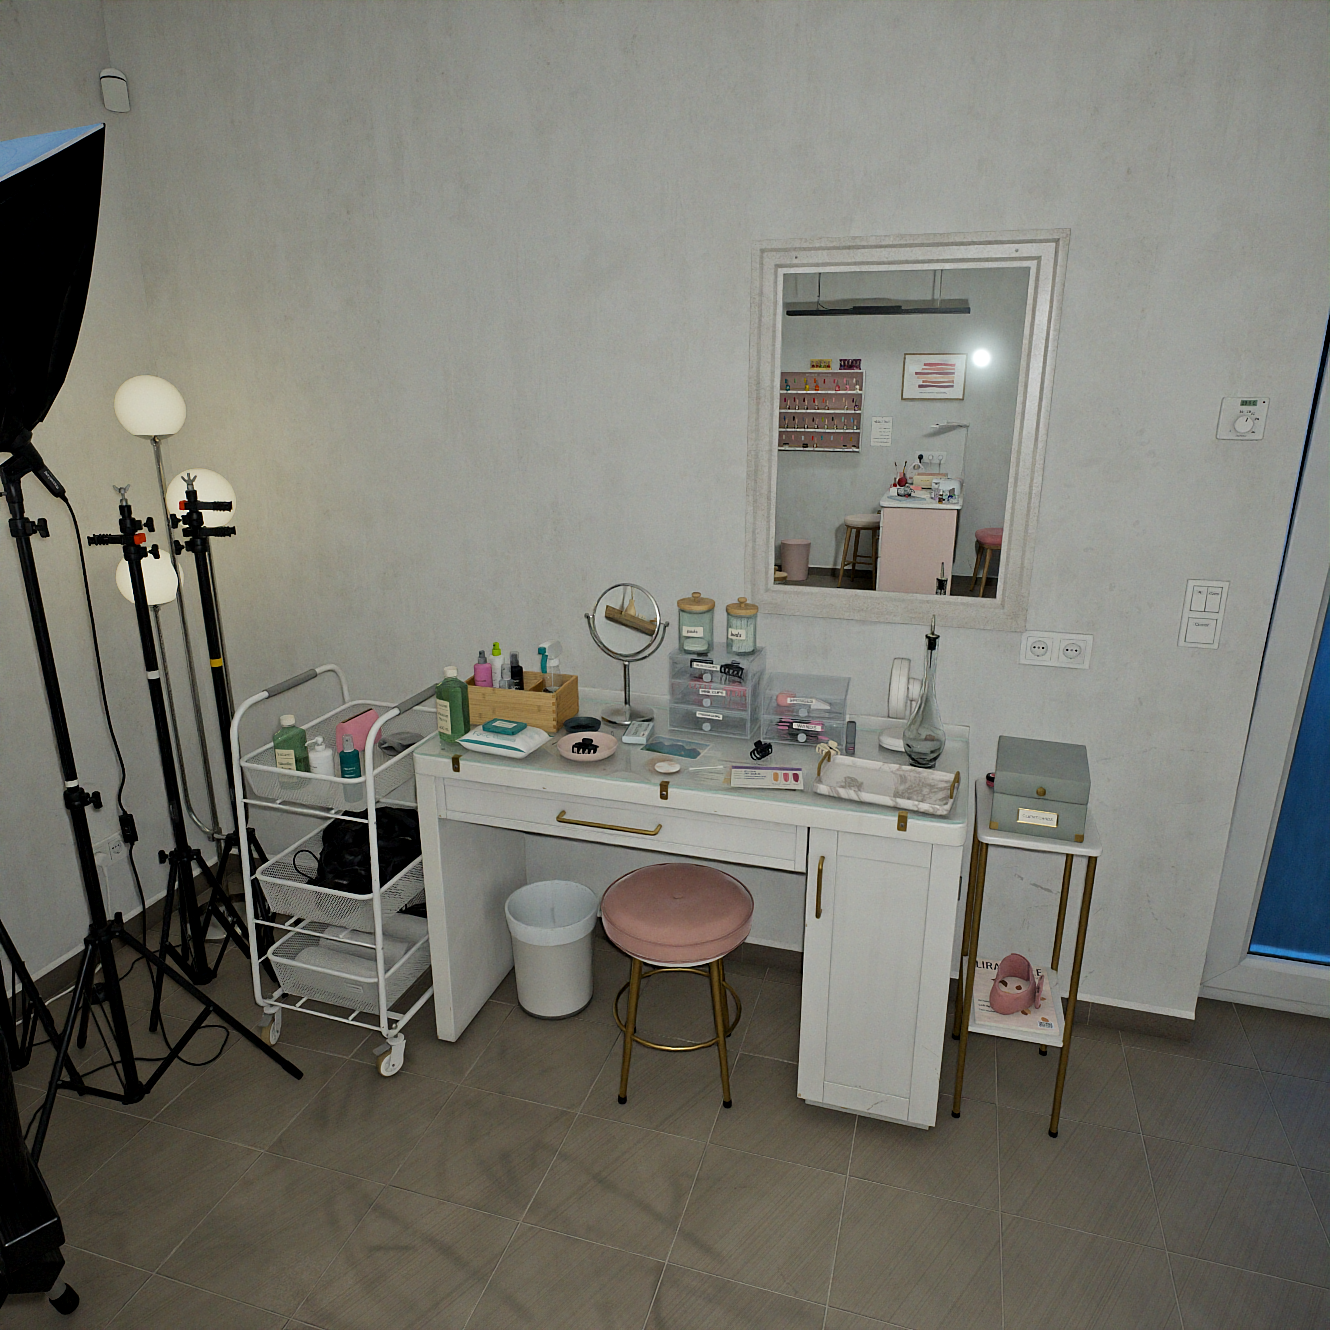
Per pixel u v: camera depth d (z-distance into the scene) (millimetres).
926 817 1838
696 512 2363
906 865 1878
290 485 2687
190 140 2480
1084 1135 2083
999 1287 1740
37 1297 1722
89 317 2490
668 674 2509
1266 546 2018
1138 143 1885
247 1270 1773
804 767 2066
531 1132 2092
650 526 2408
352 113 2333
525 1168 1998
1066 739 2254
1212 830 2215
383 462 2580
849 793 1890
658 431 2333
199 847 3025
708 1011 2483
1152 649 2142
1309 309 1880
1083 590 2149
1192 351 1958
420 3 2213
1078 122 1904
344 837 2441
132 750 2742
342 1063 2299
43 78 2314
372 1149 2046
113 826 2701
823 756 1982
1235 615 2073
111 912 2677
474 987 2435
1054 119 1915
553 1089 2216
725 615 2416
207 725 3012
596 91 2154
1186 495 2035
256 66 2371
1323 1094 2200
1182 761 2191
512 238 2304
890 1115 2048
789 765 2076
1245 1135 2083
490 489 2509
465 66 2223
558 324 2331
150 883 2847
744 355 2222
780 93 2046
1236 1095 2197
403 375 2490
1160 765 2208
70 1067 2177
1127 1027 2401
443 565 2615
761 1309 1699
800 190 2088
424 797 2171
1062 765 1932
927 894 1882
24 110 2276
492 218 2305
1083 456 2072
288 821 3045
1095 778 2260
